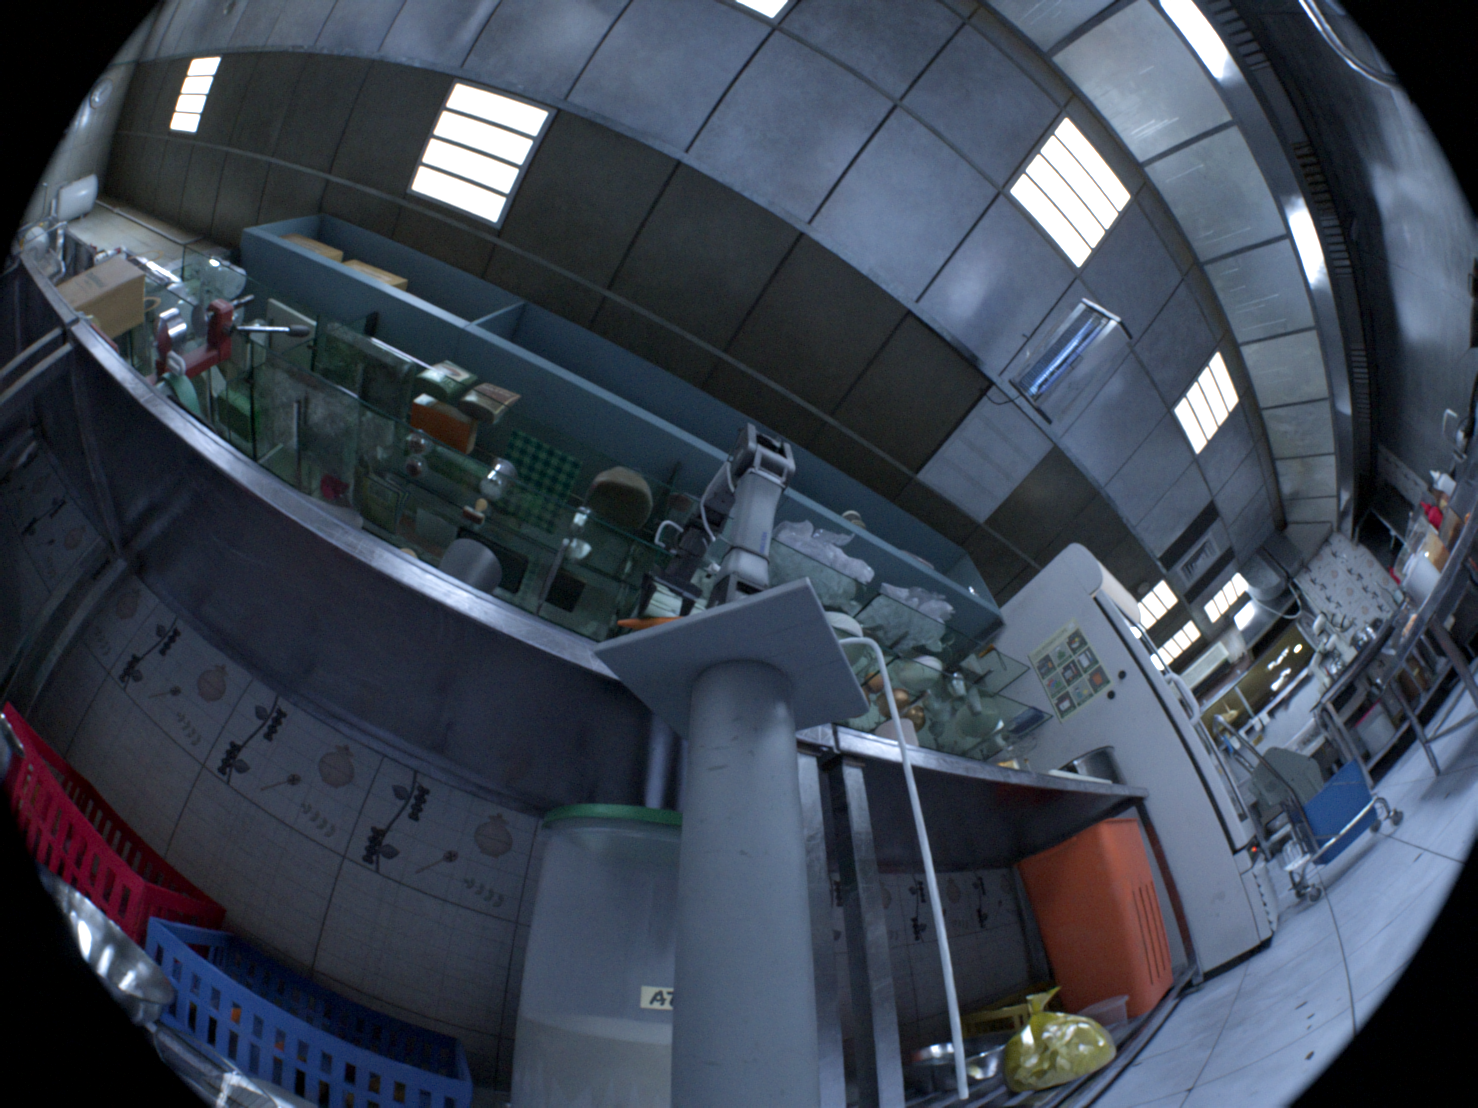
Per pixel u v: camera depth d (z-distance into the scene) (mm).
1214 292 1602
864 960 397
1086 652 1743
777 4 1079
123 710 301
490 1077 358
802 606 400
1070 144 1334
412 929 526
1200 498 2481
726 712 394
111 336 276
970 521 2588
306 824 530
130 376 238
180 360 344
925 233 1686
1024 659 2045
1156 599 3093
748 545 616
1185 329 1791
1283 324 1365
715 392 2134
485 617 469
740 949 229
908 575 2047
